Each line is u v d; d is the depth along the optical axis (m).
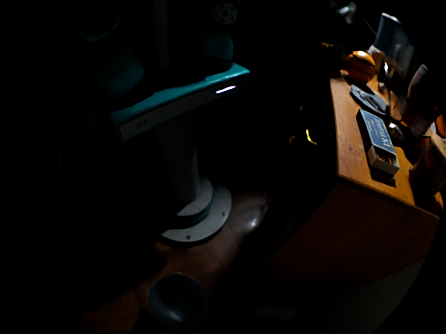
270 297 0.722
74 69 2.847
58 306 0.691
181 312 0.815
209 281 0.946
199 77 0.596
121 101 0.474
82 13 0.254
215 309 0.845
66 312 0.684
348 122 0.329
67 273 0.853
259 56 2.337
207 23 0.560
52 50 2.362
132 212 1.181
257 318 0.703
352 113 0.352
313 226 0.380
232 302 0.836
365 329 0.379
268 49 2.218
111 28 0.319
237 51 2.252
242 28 2.132
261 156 1.520
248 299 0.822
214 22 0.527
